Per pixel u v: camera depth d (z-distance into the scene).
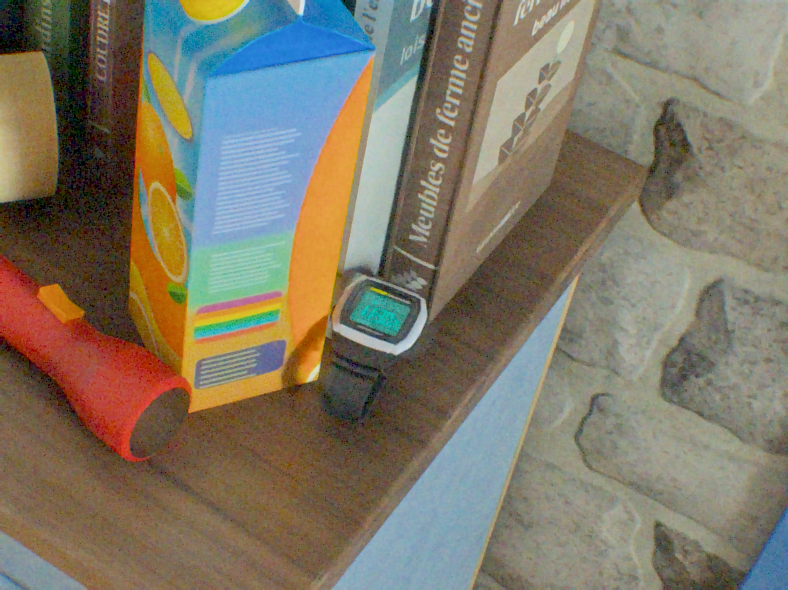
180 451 0.657
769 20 0.779
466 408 0.709
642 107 0.856
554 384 1.026
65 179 0.769
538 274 0.773
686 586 1.075
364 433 0.681
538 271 0.775
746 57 0.800
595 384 1.005
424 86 0.647
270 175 0.584
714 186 0.861
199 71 0.540
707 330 0.927
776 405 0.932
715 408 0.961
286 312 0.650
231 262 0.610
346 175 0.606
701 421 0.974
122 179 0.775
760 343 0.910
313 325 0.666
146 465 0.648
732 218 0.868
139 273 0.674
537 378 0.970
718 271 0.896
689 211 0.882
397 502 0.672
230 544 0.626
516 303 0.756
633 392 0.991
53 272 0.721
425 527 0.872
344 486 0.657
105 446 0.652
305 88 0.560
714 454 0.984
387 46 0.599
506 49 0.630
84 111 0.784
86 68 0.764
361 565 0.766
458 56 0.628
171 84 0.571
